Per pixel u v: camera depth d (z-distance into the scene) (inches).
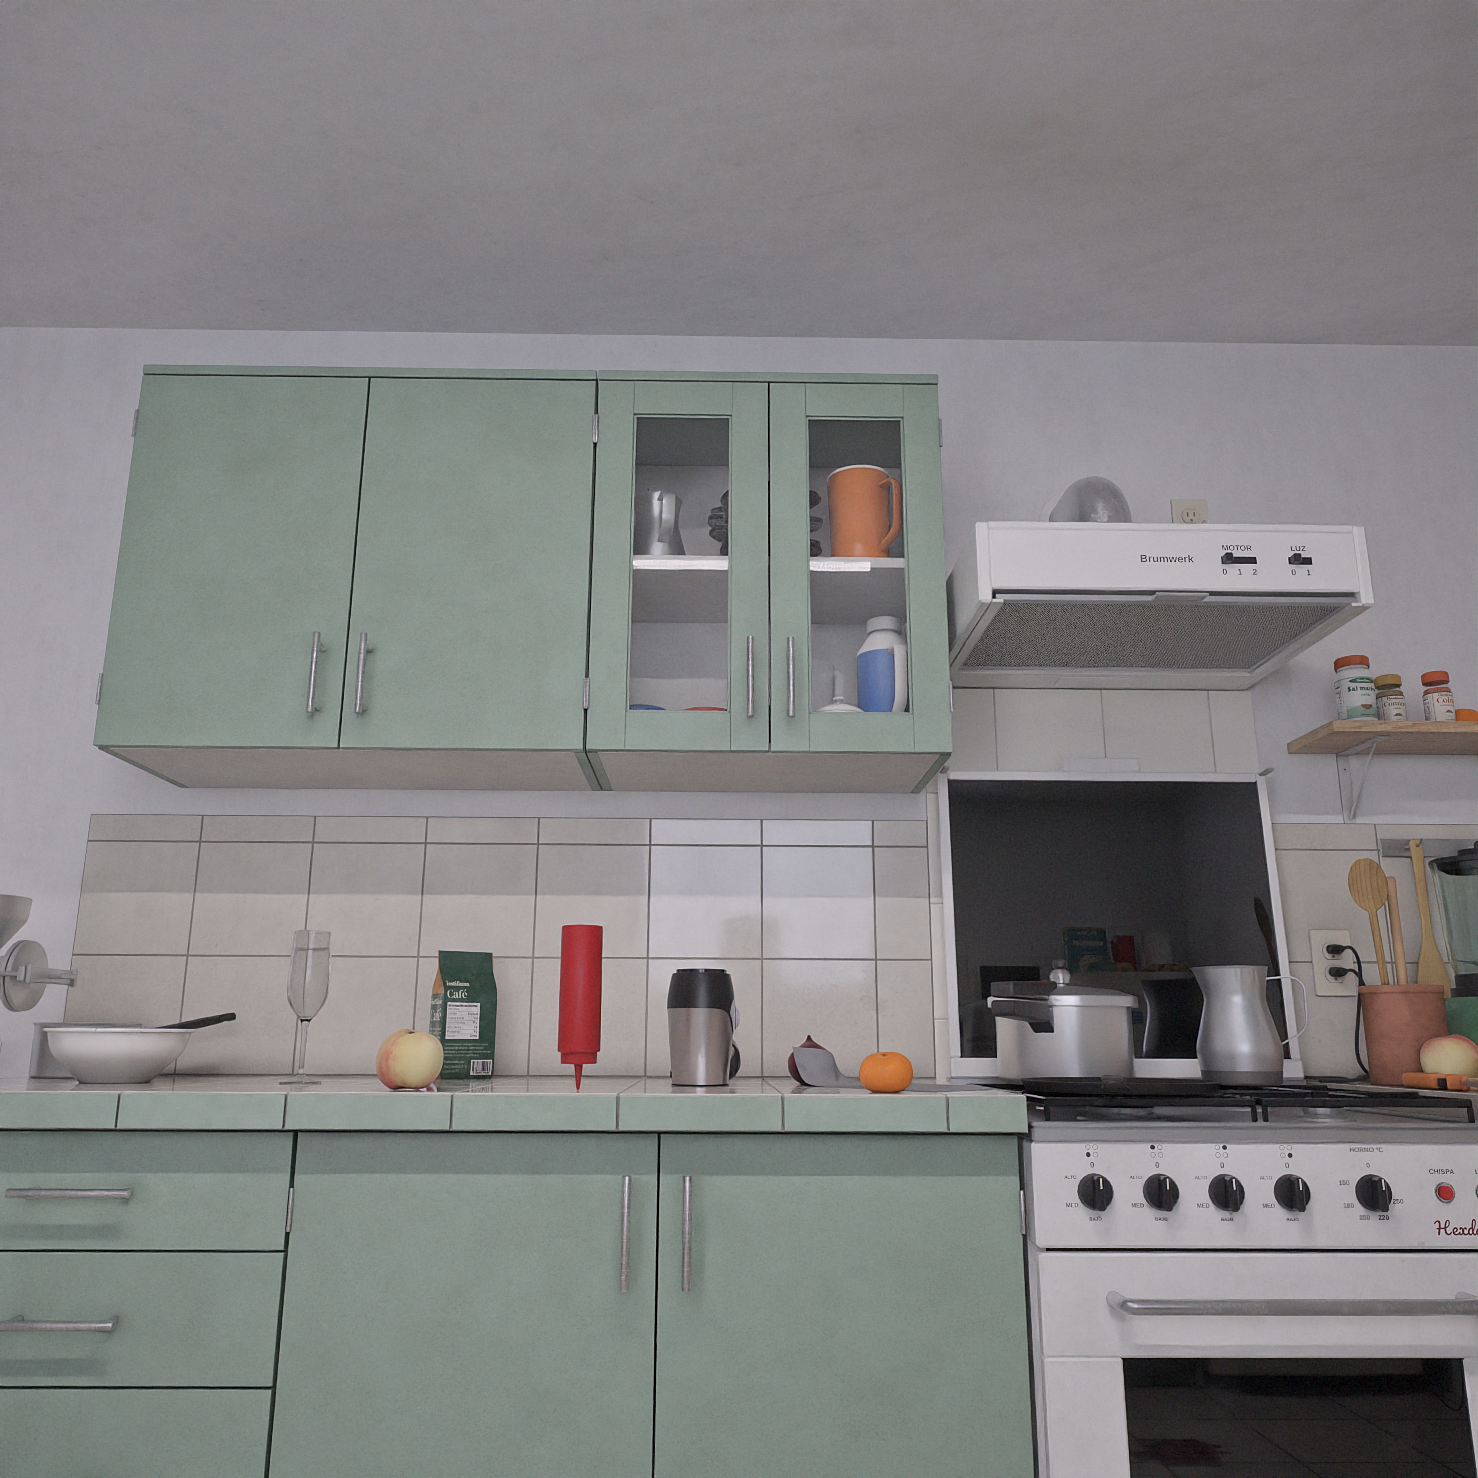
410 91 70.45
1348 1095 61.55
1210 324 92.97
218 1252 57.25
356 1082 69.76
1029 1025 71.06
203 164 76.44
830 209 80.30
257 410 78.82
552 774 80.61
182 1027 77.05
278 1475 54.94
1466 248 83.92
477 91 70.43
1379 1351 56.24
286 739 73.61
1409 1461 61.20
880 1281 57.29
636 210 80.49
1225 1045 72.82
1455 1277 57.06
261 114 72.27
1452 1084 65.24
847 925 83.66
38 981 68.38
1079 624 75.31
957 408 93.68
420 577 76.24
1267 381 94.66
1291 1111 72.03
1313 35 66.21
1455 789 87.04
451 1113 57.37
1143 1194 57.60
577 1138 58.62
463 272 87.11
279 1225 57.47
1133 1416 66.29
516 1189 58.02
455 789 85.65
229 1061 80.87
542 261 85.83
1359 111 71.61
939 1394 56.16
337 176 77.45
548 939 83.12
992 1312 57.04
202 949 82.60
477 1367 56.13
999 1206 58.17
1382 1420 64.52
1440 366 95.21
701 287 88.71
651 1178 58.23
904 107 71.47
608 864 84.41
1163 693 88.02
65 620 88.47
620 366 94.10
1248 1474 72.68
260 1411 55.56
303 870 83.99
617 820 85.17
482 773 80.41
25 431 92.01
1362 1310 54.69
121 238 83.58
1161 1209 57.17
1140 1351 56.08
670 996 68.36
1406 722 81.12
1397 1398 63.14
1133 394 94.21
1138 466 92.75
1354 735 82.04
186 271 87.15
